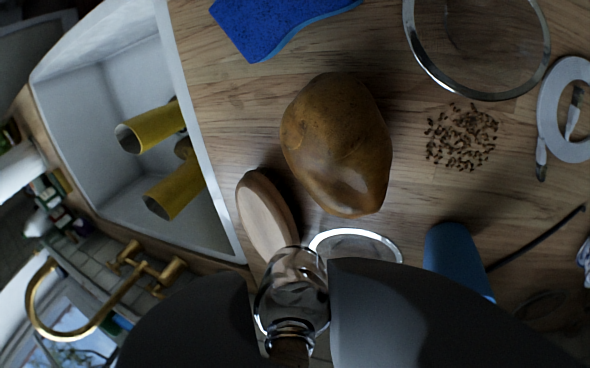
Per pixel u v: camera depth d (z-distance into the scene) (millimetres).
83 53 369
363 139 136
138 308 490
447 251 181
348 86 132
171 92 549
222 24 155
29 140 533
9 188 469
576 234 142
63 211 757
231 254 455
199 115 254
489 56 109
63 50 276
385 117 183
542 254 181
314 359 367
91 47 349
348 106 131
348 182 154
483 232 206
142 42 477
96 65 549
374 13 135
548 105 106
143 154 757
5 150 647
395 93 168
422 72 149
